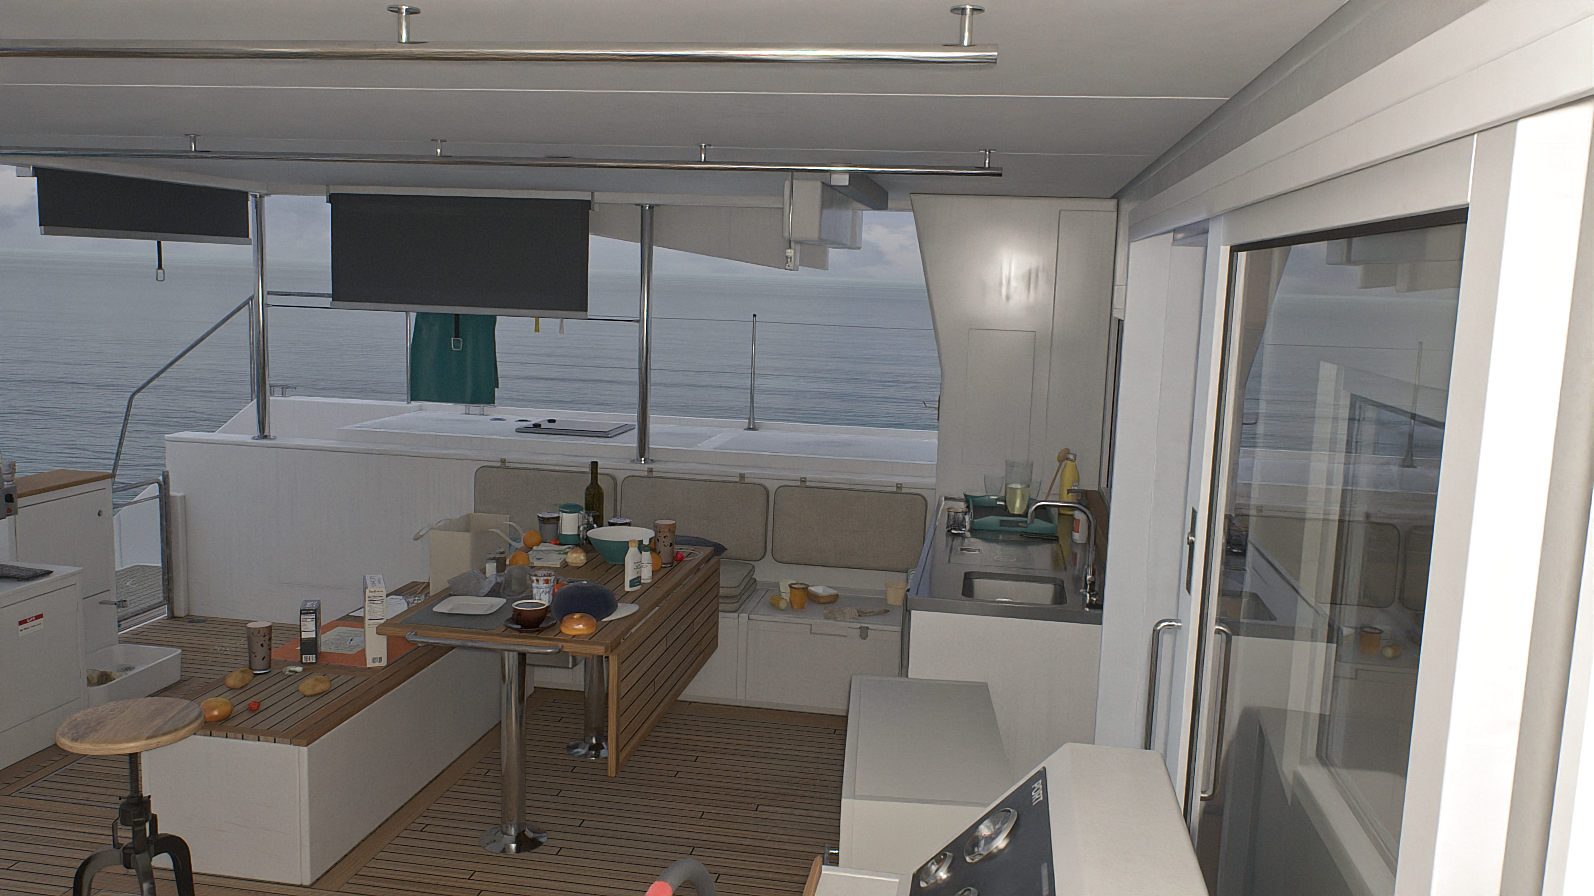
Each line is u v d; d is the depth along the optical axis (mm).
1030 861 1479
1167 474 3060
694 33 1728
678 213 5540
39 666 4320
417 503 5763
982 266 4747
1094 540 3419
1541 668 889
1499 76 749
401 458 5747
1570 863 615
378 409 6712
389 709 3883
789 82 2137
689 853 3755
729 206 5375
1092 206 4650
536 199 5468
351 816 3685
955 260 4761
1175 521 3072
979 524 4276
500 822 3919
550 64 2038
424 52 1617
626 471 5570
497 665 4723
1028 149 3070
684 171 4128
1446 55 844
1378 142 990
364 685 3866
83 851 3632
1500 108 744
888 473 5524
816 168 3176
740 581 5063
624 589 3994
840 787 4281
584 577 4129
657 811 4039
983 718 2867
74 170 4521
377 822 3848
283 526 5895
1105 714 3189
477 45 1604
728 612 4996
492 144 3434
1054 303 4705
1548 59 681
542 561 4271
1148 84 2023
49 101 2800
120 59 2148
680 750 4560
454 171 4500
